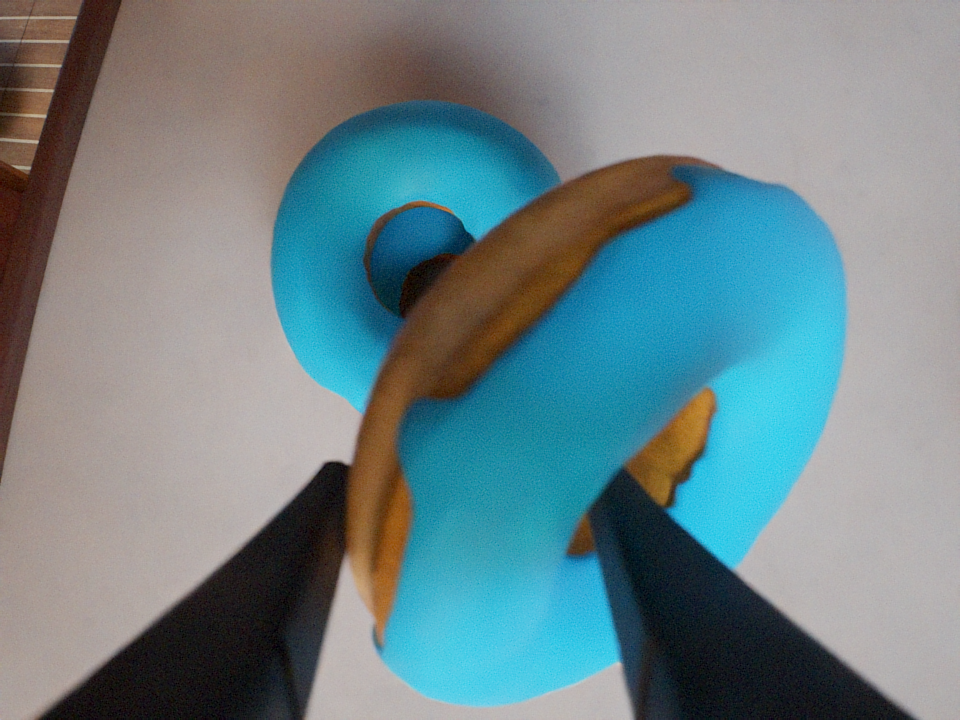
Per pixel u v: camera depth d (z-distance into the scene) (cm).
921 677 24.0
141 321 29.0
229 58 30.0
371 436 9.2
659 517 9.4
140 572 27.8
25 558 28.5
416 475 8.3
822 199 26.5
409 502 8.6
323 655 26.6
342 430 27.5
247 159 29.3
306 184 21.0
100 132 30.4
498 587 8.9
